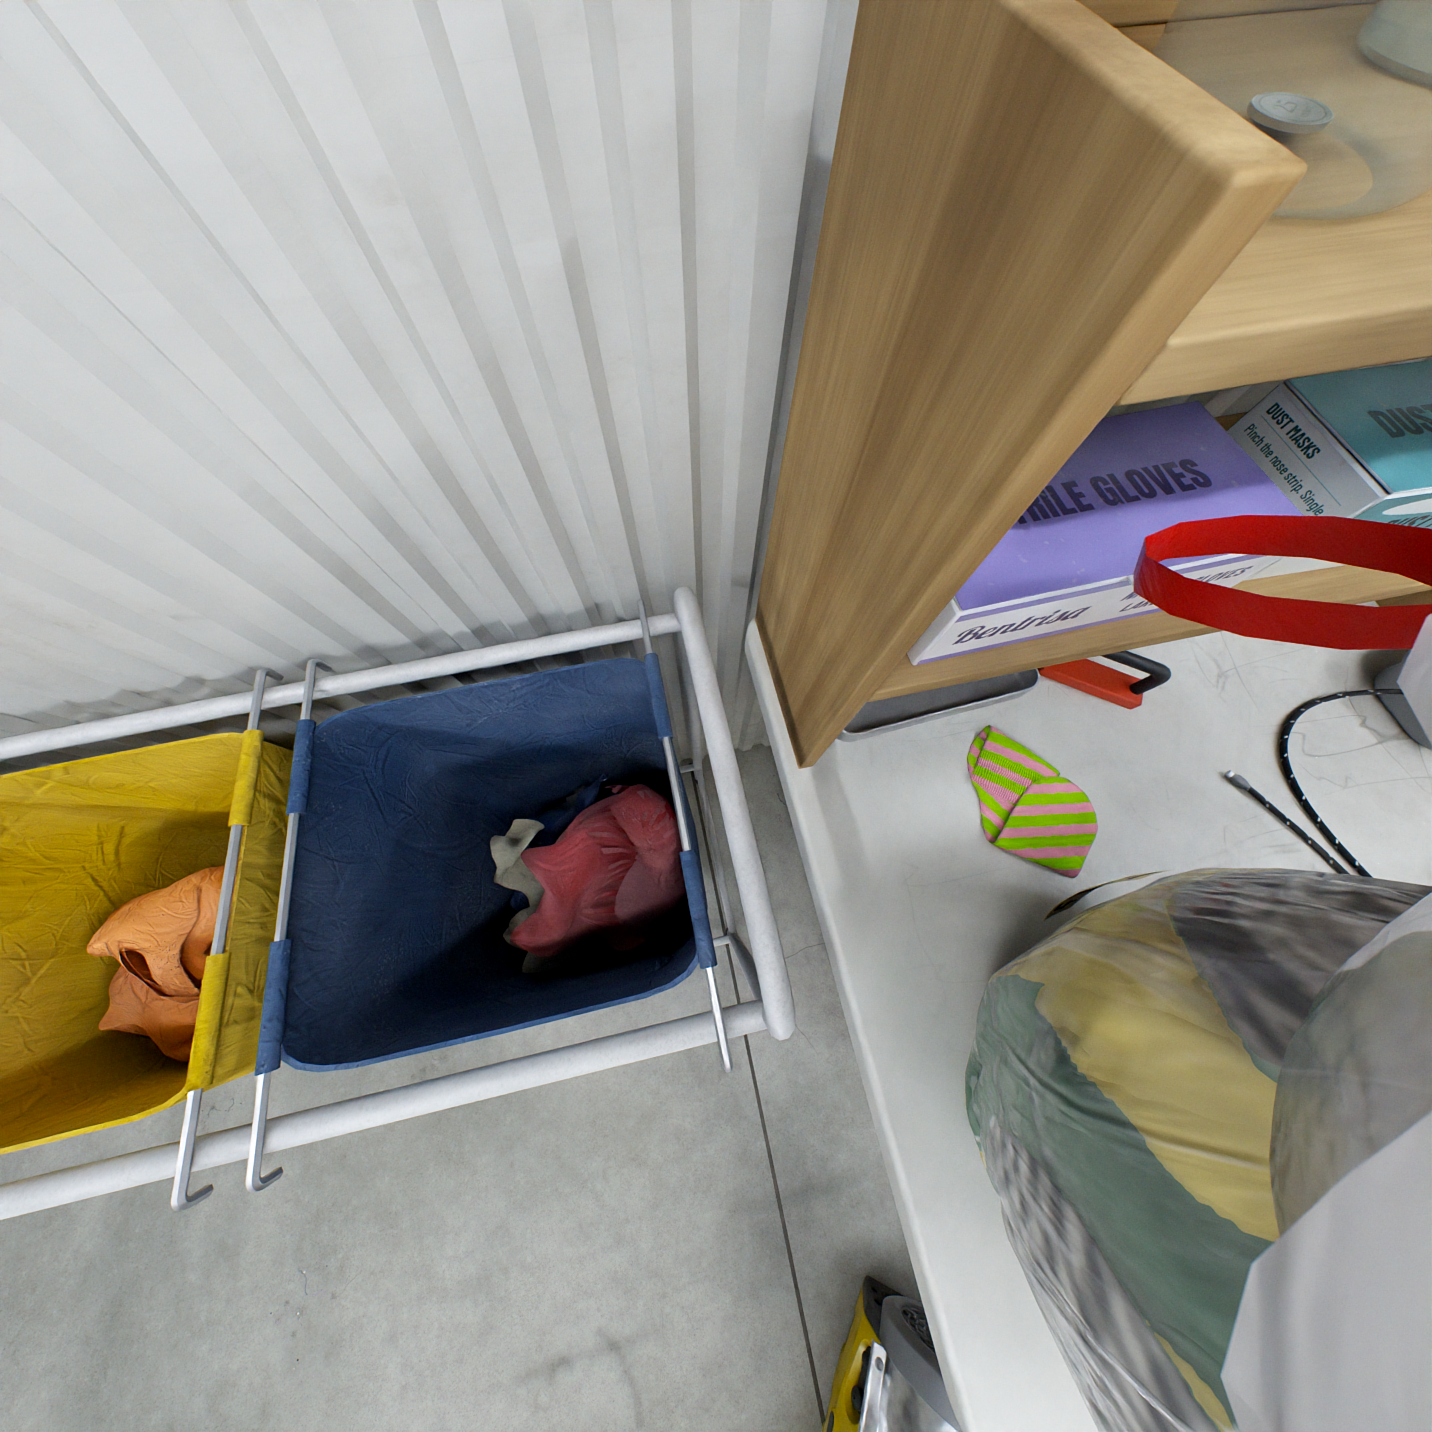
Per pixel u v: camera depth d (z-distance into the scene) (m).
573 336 0.287
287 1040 0.374
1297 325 0.118
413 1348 0.867
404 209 0.223
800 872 1.166
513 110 0.203
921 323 0.176
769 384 0.341
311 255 0.238
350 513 0.366
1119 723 0.521
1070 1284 0.230
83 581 0.386
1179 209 0.094
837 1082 1.008
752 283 0.281
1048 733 0.517
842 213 0.213
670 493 0.414
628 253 0.261
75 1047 0.545
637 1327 0.874
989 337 0.146
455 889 0.671
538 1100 1.002
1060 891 0.458
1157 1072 0.200
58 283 0.230
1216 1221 0.173
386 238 0.231
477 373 0.295
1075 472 0.299
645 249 0.256
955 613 0.268
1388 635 0.135
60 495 0.321
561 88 0.208
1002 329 0.141
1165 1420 0.187
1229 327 0.116
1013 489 0.154
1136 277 0.104
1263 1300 0.070
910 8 0.151
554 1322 0.878
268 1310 0.888
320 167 0.212
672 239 0.254
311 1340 0.873
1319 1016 0.164
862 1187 0.944
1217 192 0.088
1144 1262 0.193
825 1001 1.064
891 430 0.209
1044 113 0.116
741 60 0.210
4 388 0.261
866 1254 0.908
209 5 0.173
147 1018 0.540
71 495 0.311
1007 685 0.525
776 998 0.316
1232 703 0.528
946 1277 0.358
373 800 0.538
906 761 0.507
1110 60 0.104
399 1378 0.853
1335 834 0.475
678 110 0.214
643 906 0.612
